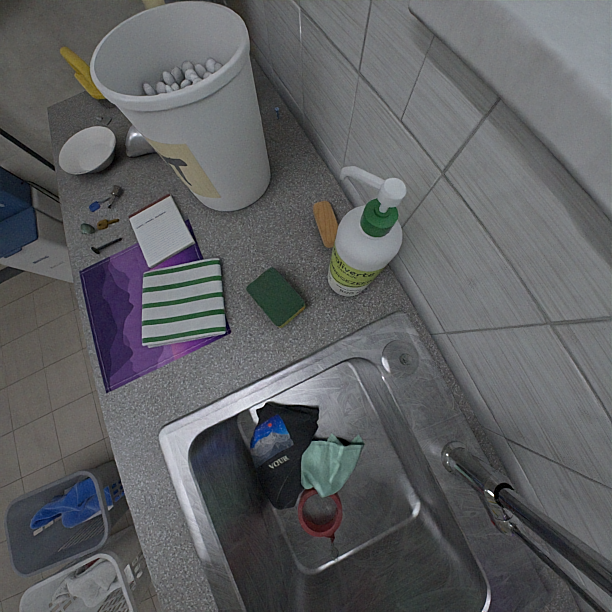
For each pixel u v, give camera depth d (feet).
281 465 1.391
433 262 0.907
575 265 0.448
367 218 0.562
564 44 0.307
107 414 1.016
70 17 1.988
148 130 0.728
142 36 0.757
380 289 1.134
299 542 1.339
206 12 0.737
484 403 0.983
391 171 0.887
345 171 0.503
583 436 0.583
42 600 2.596
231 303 1.131
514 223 0.534
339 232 0.673
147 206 1.248
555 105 0.332
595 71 0.293
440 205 0.735
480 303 0.762
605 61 0.299
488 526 0.877
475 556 0.856
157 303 1.099
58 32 2.035
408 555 1.160
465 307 0.843
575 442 0.615
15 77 2.153
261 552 1.090
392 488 1.402
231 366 1.061
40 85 2.304
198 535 0.889
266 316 1.113
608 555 0.639
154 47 0.802
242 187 1.091
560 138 0.347
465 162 0.580
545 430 0.707
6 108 2.320
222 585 0.847
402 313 1.091
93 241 1.233
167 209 1.238
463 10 0.378
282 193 1.275
